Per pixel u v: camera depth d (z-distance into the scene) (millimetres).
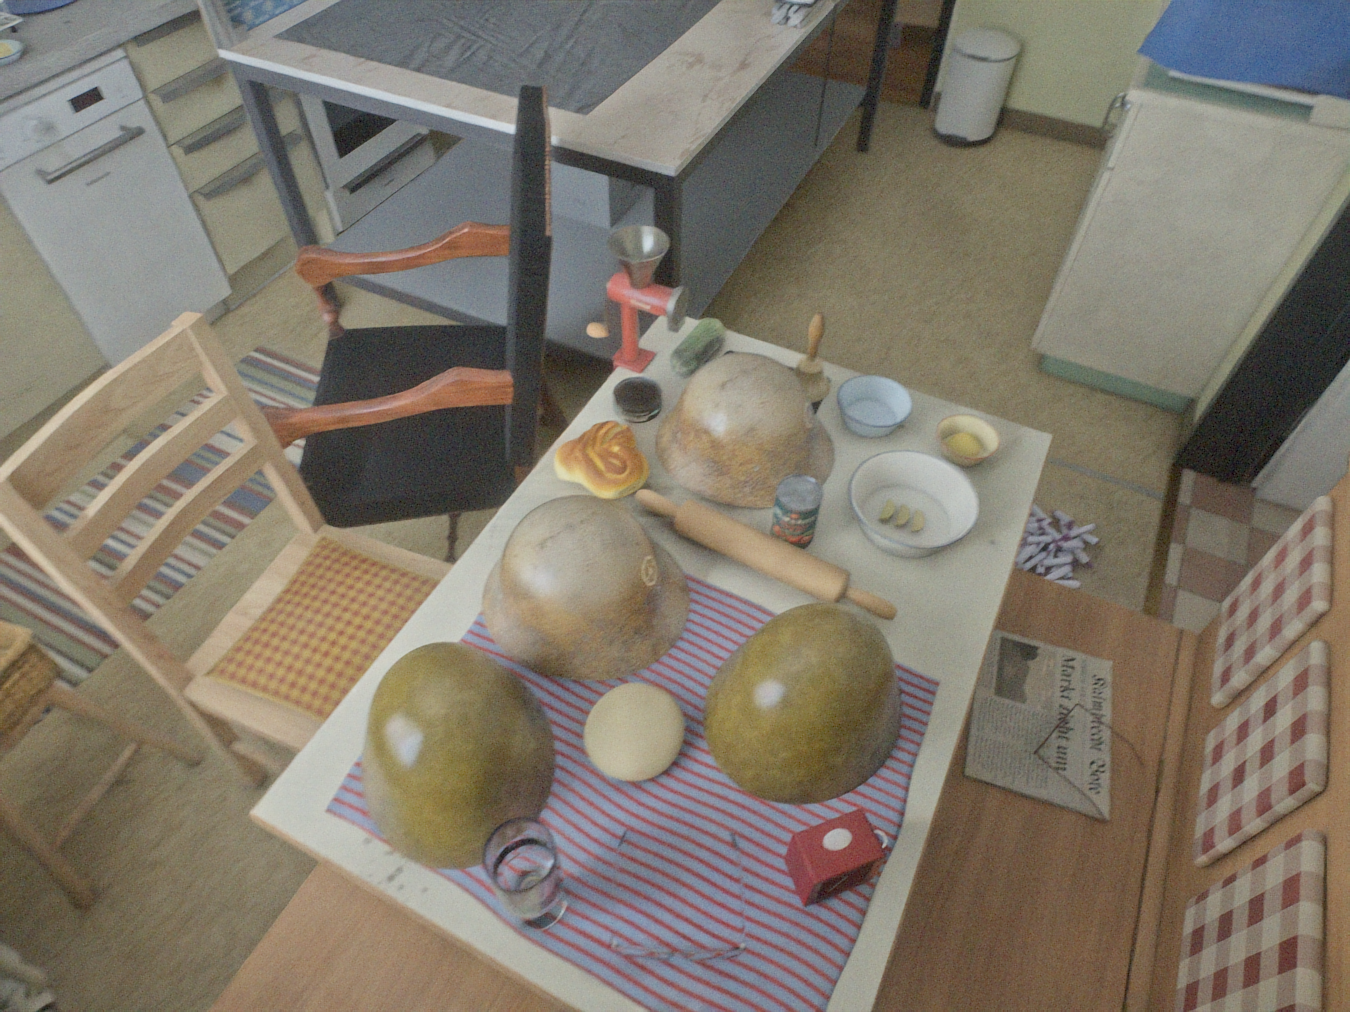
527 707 1053
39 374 2305
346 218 3070
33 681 1443
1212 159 2065
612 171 1928
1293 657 1137
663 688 1147
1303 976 854
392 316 2852
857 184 3392
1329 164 1965
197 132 2458
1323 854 928
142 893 1699
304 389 2616
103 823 1786
